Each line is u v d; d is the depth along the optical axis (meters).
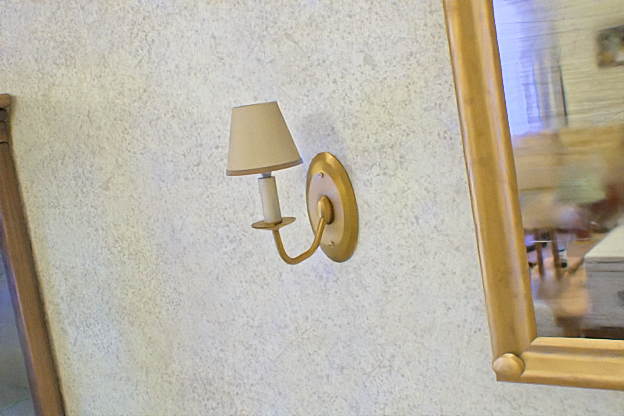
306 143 1.292
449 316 1.212
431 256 1.209
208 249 1.456
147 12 1.423
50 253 1.710
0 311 1.814
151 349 1.595
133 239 1.560
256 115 1.121
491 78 1.077
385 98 1.198
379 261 1.261
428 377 1.254
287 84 1.290
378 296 1.275
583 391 1.120
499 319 1.132
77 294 1.687
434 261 1.207
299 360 1.391
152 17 1.419
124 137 1.517
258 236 1.386
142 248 1.551
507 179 1.094
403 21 1.157
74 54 1.547
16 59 1.644
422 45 1.148
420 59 1.154
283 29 1.273
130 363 1.638
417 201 1.203
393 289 1.257
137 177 1.519
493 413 1.204
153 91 1.453
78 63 1.546
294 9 1.254
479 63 1.083
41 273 1.741
